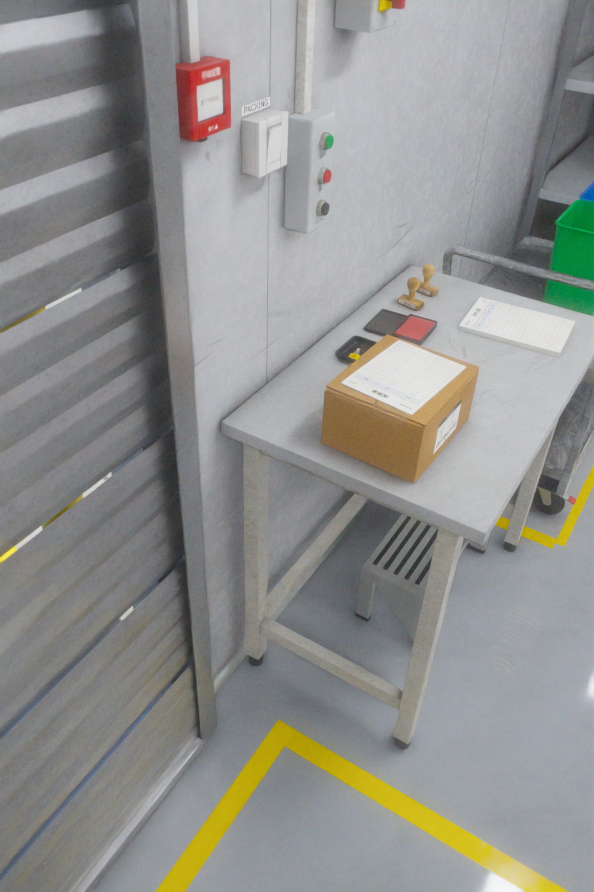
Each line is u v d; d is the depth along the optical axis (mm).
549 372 1640
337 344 1700
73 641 1200
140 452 1266
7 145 787
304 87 1262
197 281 1231
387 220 1811
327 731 1821
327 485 2122
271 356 1549
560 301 2316
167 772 1682
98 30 835
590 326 1810
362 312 1823
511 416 1505
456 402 1365
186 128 1030
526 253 2717
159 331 1114
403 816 1666
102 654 1273
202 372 1344
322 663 1783
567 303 2307
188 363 1143
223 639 1874
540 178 2769
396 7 1272
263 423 1456
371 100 1522
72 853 1437
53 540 1063
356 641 2032
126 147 943
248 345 1451
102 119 885
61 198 875
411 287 1813
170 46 873
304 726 1829
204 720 1731
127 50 880
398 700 1696
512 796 1711
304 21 1202
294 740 1798
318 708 1869
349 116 1468
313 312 1644
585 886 1567
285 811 1666
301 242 1484
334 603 2131
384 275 1922
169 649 1486
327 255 1603
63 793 1330
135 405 1134
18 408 925
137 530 1250
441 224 2155
